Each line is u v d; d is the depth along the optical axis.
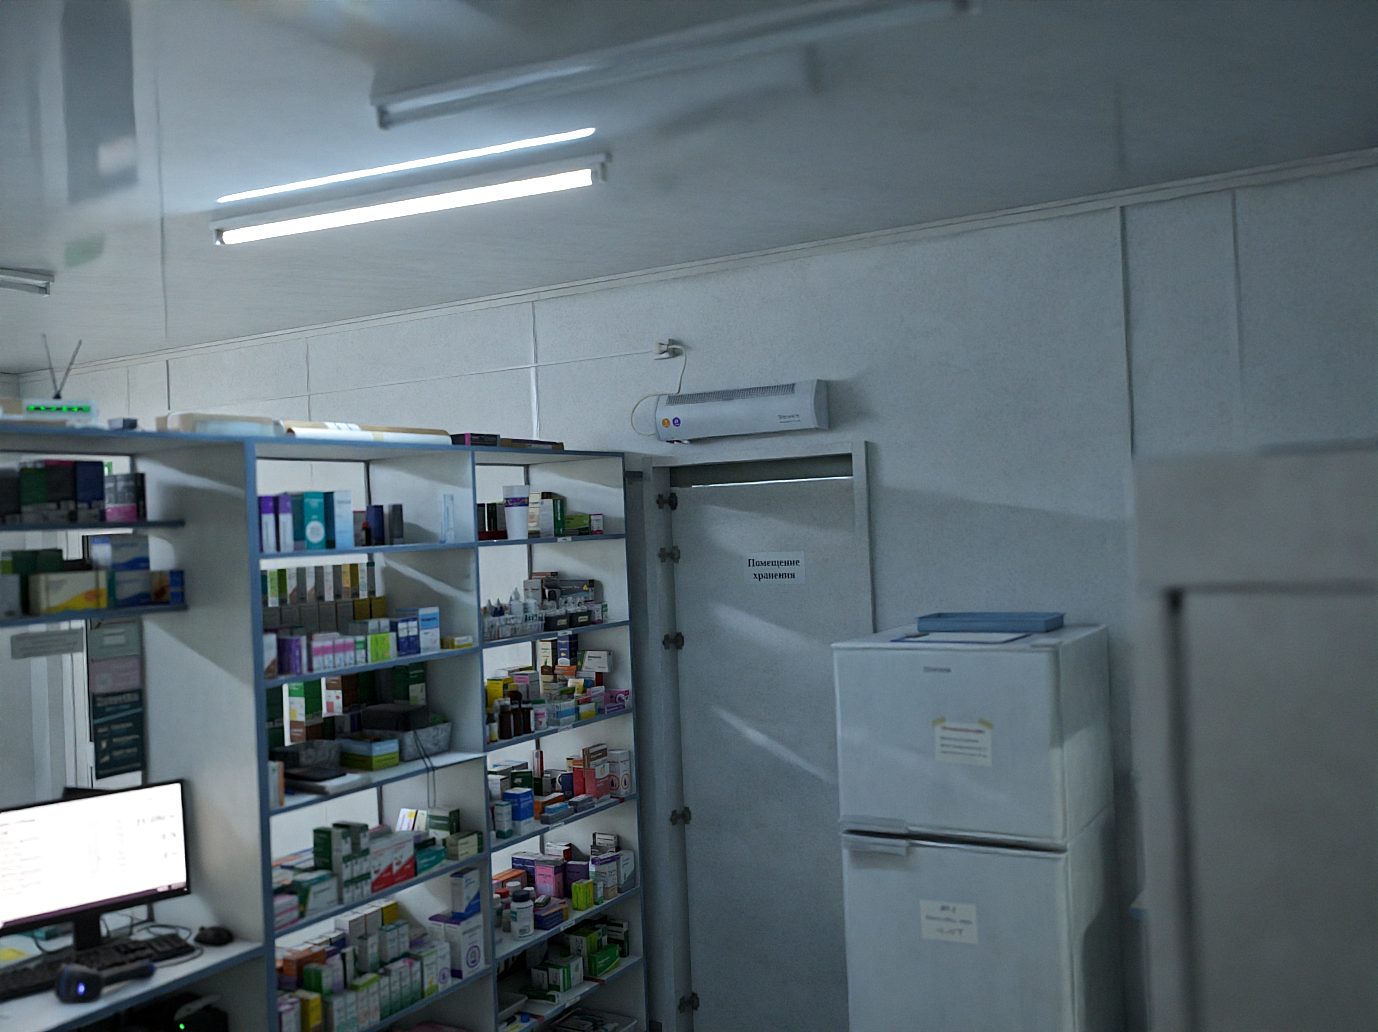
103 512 2.930
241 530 2.943
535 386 4.679
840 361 4.046
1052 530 3.704
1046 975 3.085
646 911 4.464
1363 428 3.283
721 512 4.354
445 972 3.451
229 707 2.974
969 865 3.181
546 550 4.482
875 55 2.439
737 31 2.236
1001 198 3.611
